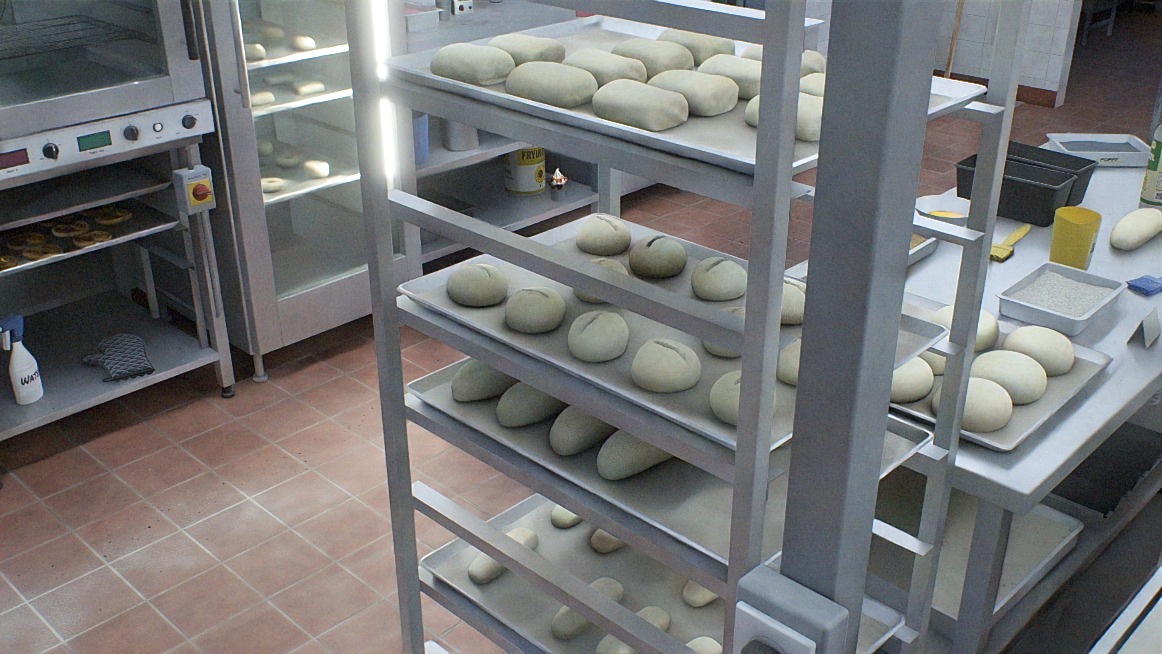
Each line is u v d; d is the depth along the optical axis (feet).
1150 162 8.345
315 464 10.758
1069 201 8.460
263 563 9.431
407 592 5.643
